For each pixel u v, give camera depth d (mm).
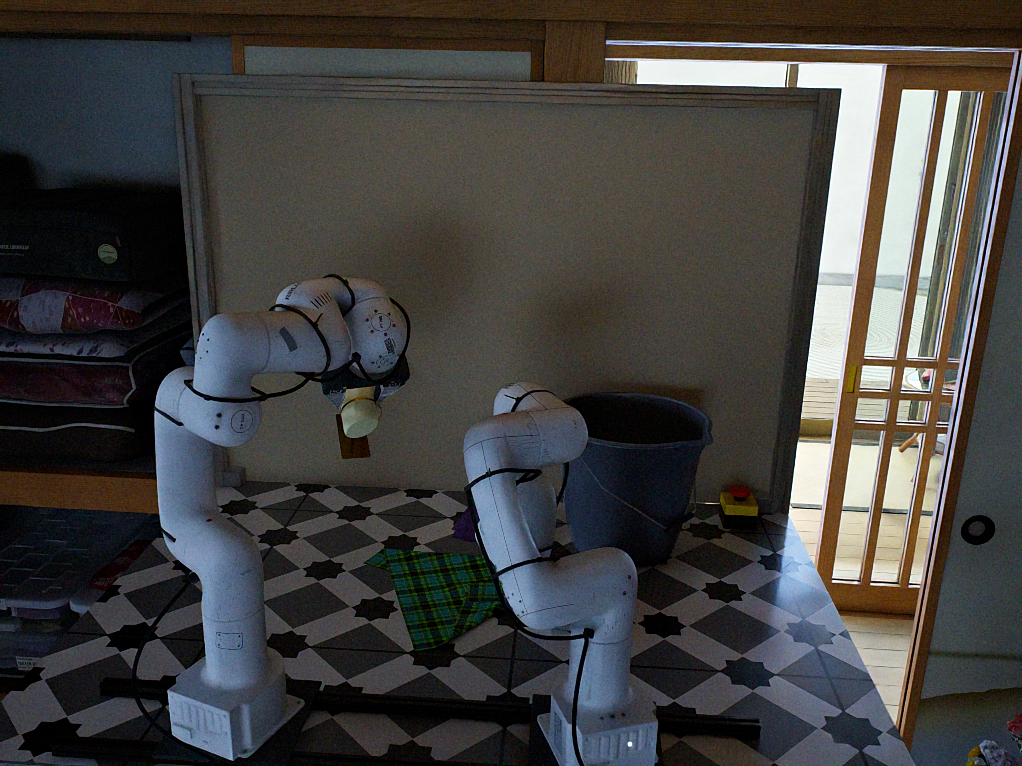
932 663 2349
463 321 1961
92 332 2527
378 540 1843
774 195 1839
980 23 1839
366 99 1837
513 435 1162
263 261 1951
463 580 1694
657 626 1567
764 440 1995
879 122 2857
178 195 2802
